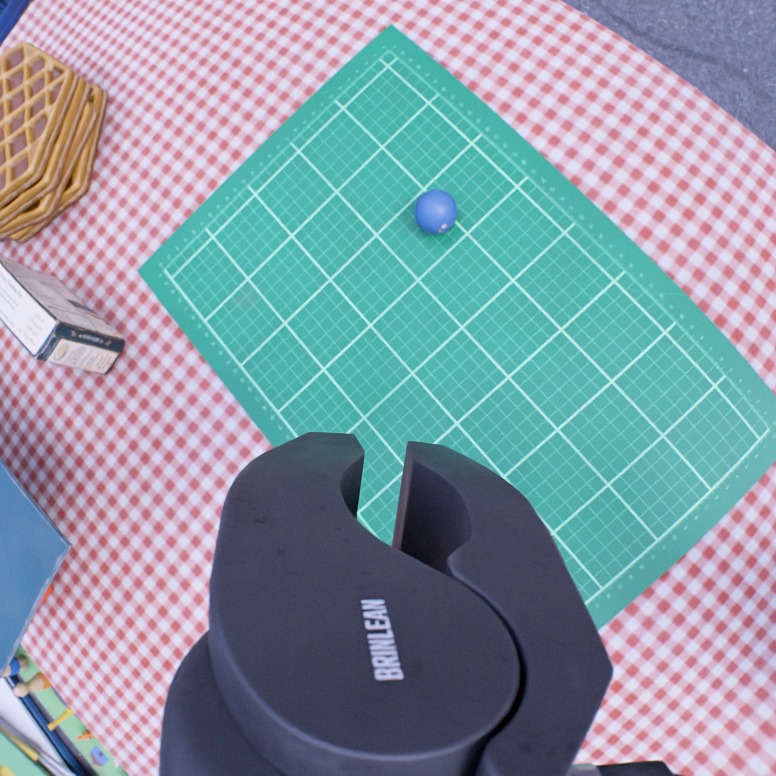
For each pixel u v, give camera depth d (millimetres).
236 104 497
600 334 408
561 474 404
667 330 398
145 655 463
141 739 457
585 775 89
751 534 373
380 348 442
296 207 470
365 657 81
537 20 445
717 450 382
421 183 449
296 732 68
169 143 508
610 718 380
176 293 487
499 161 437
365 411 440
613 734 378
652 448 393
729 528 377
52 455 502
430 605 94
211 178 494
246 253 476
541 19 445
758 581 367
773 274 387
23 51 489
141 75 526
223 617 85
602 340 407
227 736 77
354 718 71
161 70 521
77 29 561
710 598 374
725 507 377
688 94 412
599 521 395
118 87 531
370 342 445
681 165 409
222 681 82
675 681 372
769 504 372
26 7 1591
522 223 428
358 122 466
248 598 90
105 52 543
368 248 453
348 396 444
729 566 374
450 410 426
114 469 486
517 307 423
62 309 438
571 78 434
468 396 424
